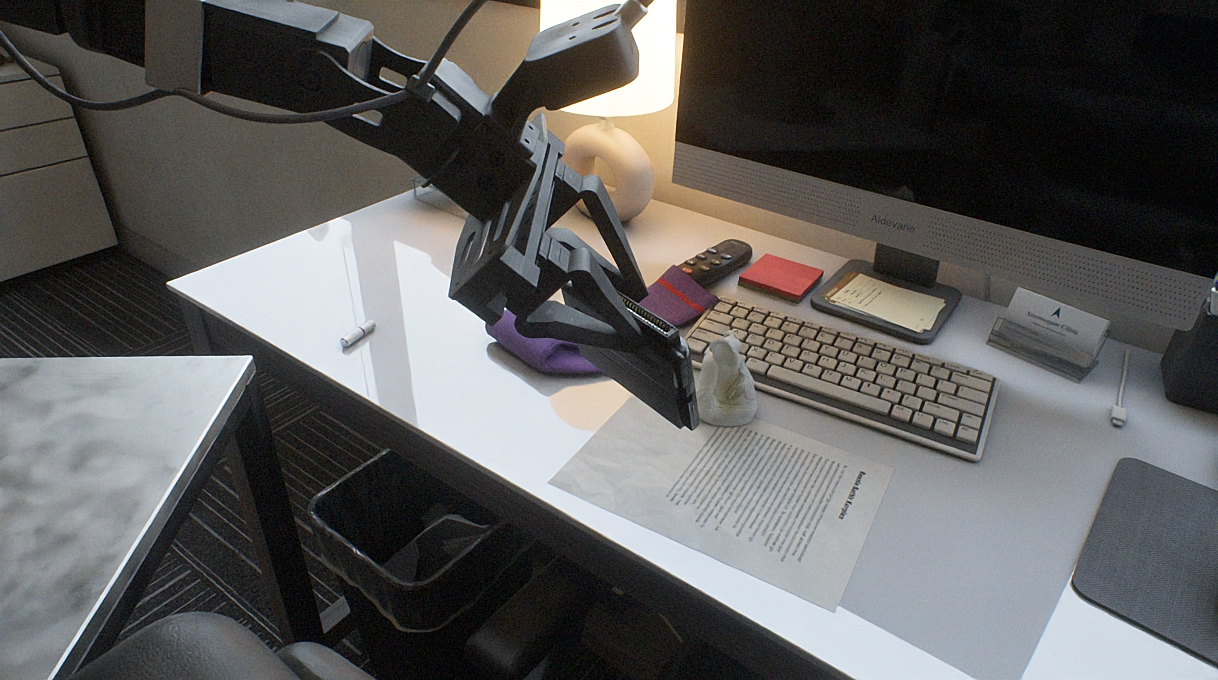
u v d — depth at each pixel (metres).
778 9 0.788
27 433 0.630
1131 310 0.705
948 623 0.522
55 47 2.211
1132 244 0.685
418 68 0.395
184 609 1.381
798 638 0.508
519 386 0.733
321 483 1.660
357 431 1.809
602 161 1.213
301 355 0.764
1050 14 0.656
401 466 1.199
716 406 0.684
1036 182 0.710
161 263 2.399
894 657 0.499
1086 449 0.683
